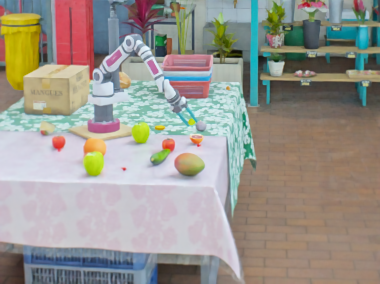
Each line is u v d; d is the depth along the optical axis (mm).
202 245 3406
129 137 4108
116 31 4198
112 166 3632
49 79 4539
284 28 8679
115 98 4148
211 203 3382
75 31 7721
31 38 7895
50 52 7967
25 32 7841
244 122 5516
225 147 4070
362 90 8405
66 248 3839
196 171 3435
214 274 3923
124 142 4018
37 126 4319
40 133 4186
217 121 4415
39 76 4567
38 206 3458
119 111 4648
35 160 3721
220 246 3374
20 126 4317
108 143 4000
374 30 10826
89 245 3456
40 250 4021
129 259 3805
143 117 4509
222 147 3927
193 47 10298
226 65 8160
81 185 3427
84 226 3447
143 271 3820
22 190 3456
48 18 7920
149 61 3903
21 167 3616
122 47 3998
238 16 11020
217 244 3386
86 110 4674
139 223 3420
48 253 3989
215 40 8139
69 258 3927
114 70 4109
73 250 3836
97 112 4138
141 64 8241
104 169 3588
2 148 3914
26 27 7815
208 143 3995
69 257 3949
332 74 8334
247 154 5558
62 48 7757
